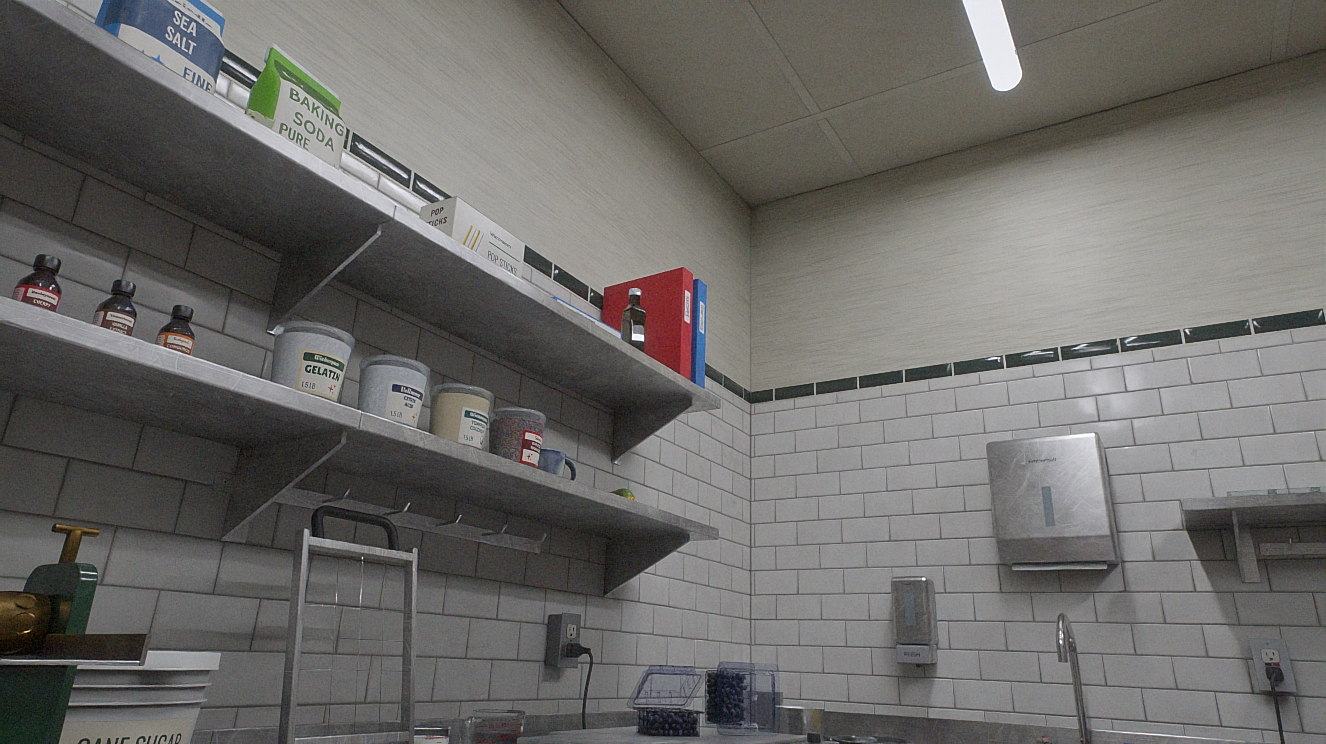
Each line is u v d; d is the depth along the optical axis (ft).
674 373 6.558
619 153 8.085
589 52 7.883
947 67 8.186
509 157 6.608
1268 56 7.960
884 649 8.214
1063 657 6.529
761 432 9.654
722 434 9.097
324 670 4.571
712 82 8.493
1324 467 6.899
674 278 7.001
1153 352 7.794
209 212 4.291
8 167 3.655
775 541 9.151
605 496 5.516
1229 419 7.329
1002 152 9.178
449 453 4.372
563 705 6.205
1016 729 7.299
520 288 5.073
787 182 10.162
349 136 5.261
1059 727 7.144
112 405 3.658
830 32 7.790
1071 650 7.084
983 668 7.715
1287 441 7.075
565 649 6.083
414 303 5.276
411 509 5.239
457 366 5.766
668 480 7.971
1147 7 7.409
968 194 9.232
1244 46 7.844
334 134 4.467
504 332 5.684
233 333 4.402
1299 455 7.006
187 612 4.006
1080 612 7.456
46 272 3.353
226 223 4.392
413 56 5.857
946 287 9.030
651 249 8.349
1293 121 7.805
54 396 3.557
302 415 3.711
